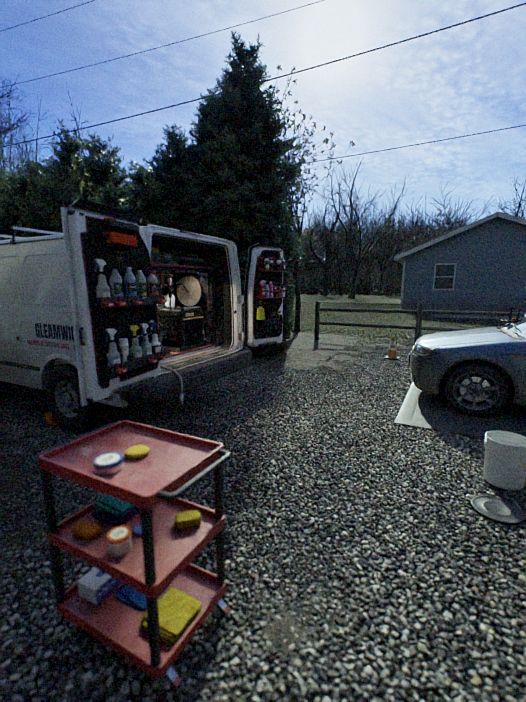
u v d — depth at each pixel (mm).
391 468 3086
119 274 2684
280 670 1485
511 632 1667
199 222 7961
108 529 1606
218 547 1675
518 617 1736
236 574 1973
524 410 4471
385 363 7208
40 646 1600
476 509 2498
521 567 2037
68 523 1638
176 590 1669
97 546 1503
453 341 4504
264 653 1555
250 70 7106
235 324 4698
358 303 29645
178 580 1758
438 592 1853
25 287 3866
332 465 3134
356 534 2281
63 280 3564
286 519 2433
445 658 1538
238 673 1476
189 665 1503
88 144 11679
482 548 2168
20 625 1694
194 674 1479
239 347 4752
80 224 2338
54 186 10870
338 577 1956
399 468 3098
